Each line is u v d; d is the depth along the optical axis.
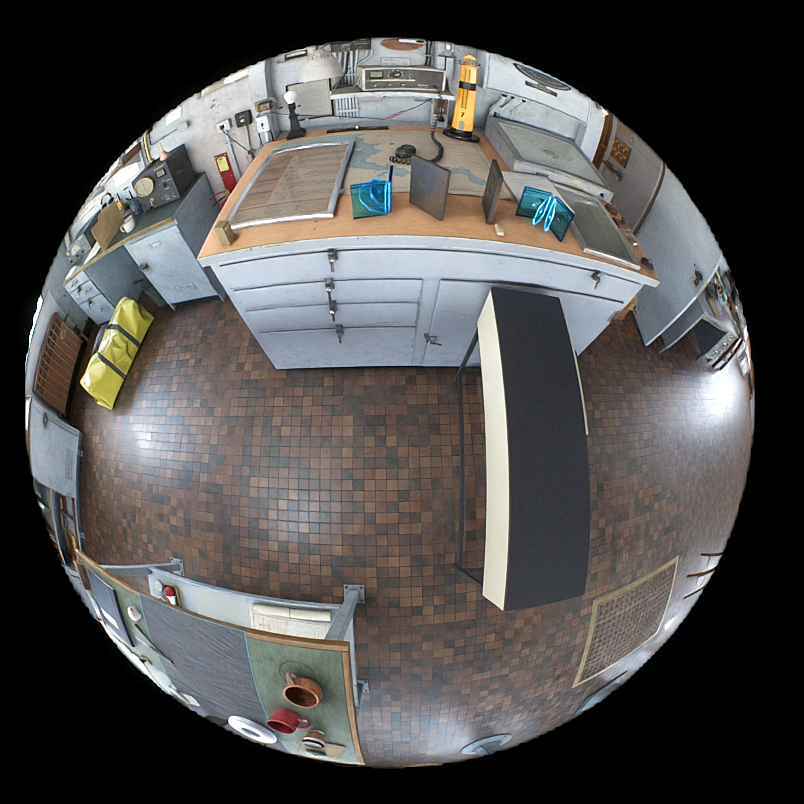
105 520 1.420
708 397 1.764
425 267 1.002
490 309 1.039
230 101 0.819
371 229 0.839
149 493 1.520
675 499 1.494
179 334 1.883
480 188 0.928
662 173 0.887
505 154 1.003
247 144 1.197
